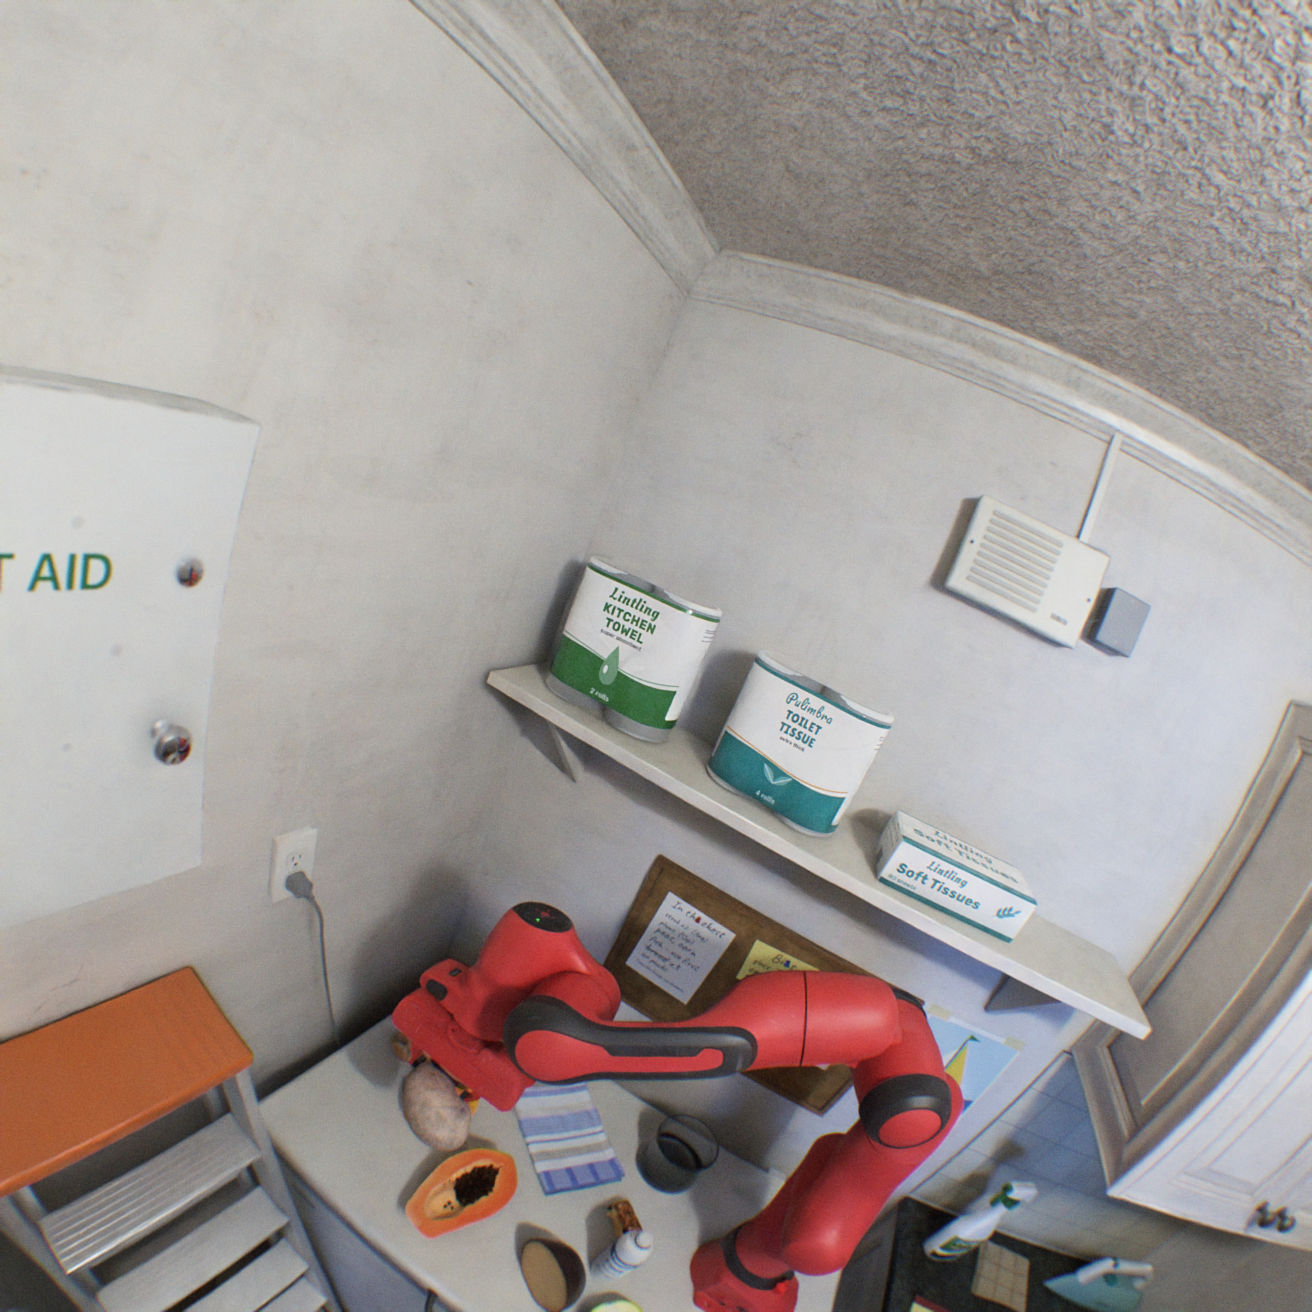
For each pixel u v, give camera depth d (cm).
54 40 13.3
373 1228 62.6
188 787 41.4
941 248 58.9
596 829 113.8
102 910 47.6
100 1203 37.8
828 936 95.3
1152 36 15.6
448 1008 62.9
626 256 77.5
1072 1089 74.2
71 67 15.7
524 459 82.2
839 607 90.8
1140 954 70.4
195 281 33.9
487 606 91.0
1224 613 62.6
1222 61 13.3
